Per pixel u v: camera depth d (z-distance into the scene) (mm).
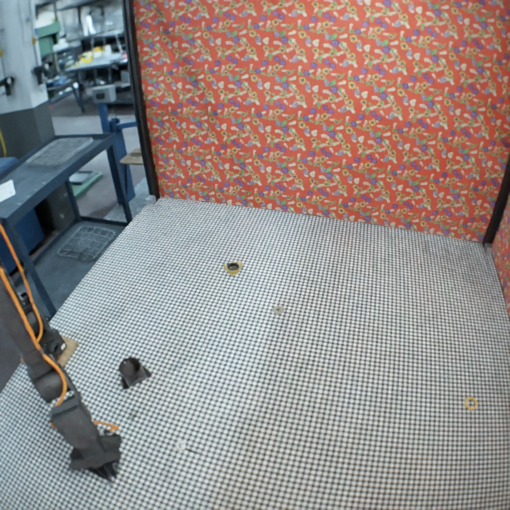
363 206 1215
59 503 527
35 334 790
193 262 1121
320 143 1122
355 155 1110
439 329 868
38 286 1484
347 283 1025
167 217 1320
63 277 1913
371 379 775
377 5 791
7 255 2065
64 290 1830
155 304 988
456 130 944
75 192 2917
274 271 1077
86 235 2222
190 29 984
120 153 2556
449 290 974
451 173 1036
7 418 673
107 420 707
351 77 957
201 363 836
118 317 951
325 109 1046
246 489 590
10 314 511
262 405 744
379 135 1045
